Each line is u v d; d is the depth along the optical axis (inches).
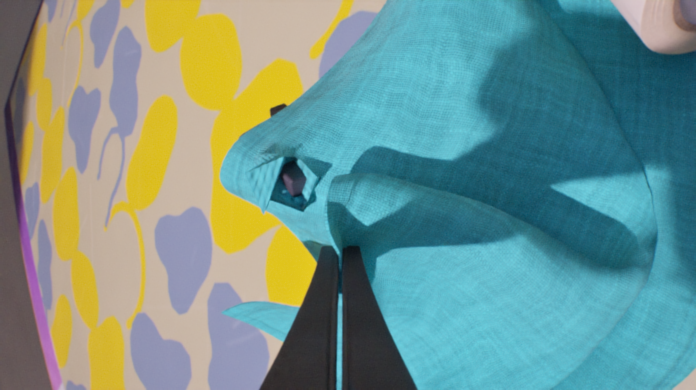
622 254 6.01
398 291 6.81
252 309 8.02
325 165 6.19
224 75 12.44
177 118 13.82
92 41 18.88
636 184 6.06
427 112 6.00
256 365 11.04
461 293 6.49
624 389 5.73
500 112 5.95
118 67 16.86
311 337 4.09
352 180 5.58
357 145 6.15
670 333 5.58
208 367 12.26
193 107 13.30
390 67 6.24
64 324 19.37
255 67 11.63
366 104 6.21
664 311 5.69
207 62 13.00
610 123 5.97
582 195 6.31
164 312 13.78
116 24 17.35
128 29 16.58
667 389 5.64
